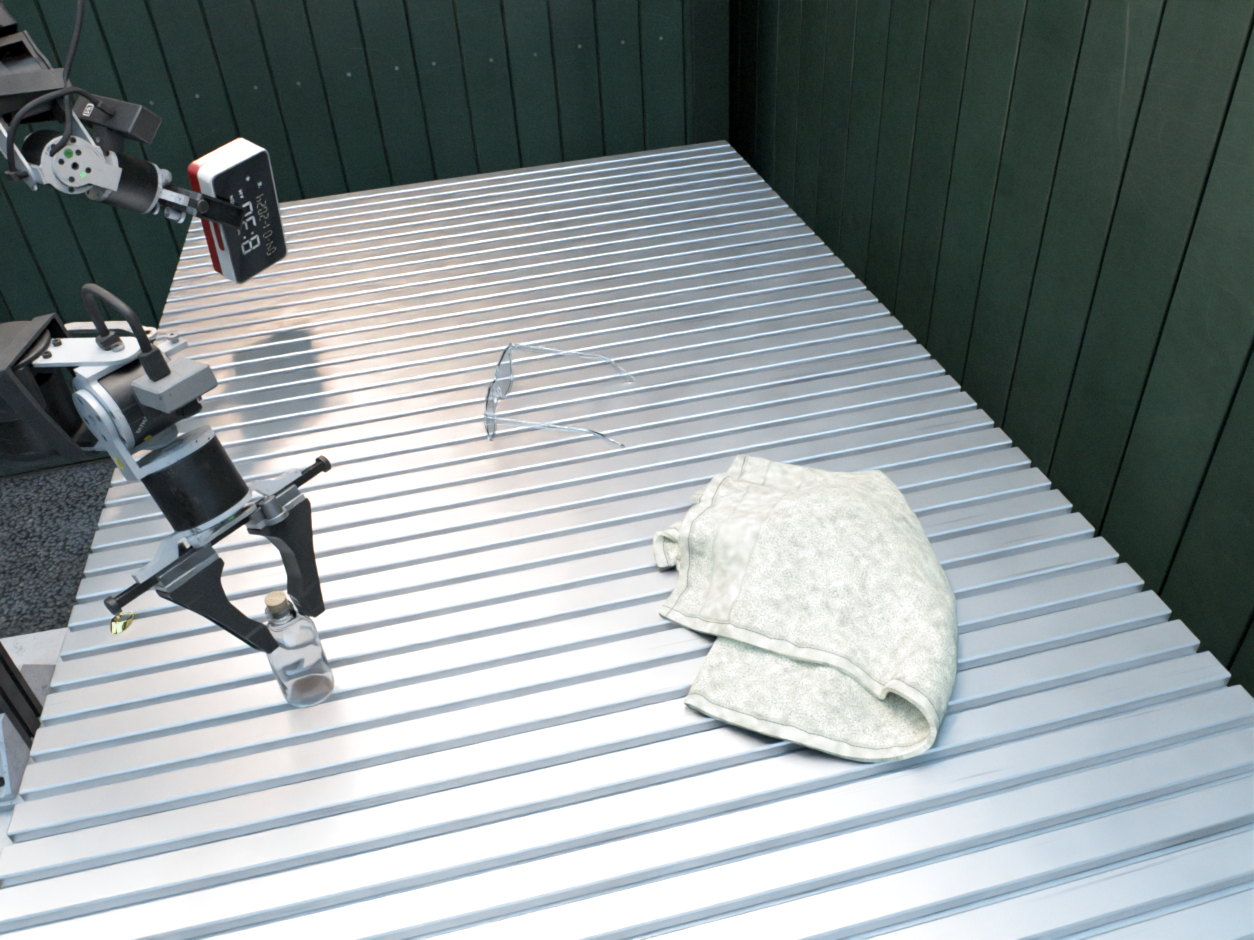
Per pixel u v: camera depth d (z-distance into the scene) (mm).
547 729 722
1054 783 661
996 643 762
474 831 659
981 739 695
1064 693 720
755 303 1218
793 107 2159
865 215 1912
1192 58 1047
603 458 994
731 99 2552
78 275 2121
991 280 1521
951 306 1656
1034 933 581
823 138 2035
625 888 633
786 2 2084
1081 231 1287
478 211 1499
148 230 2102
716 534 799
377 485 968
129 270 2141
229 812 680
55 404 642
